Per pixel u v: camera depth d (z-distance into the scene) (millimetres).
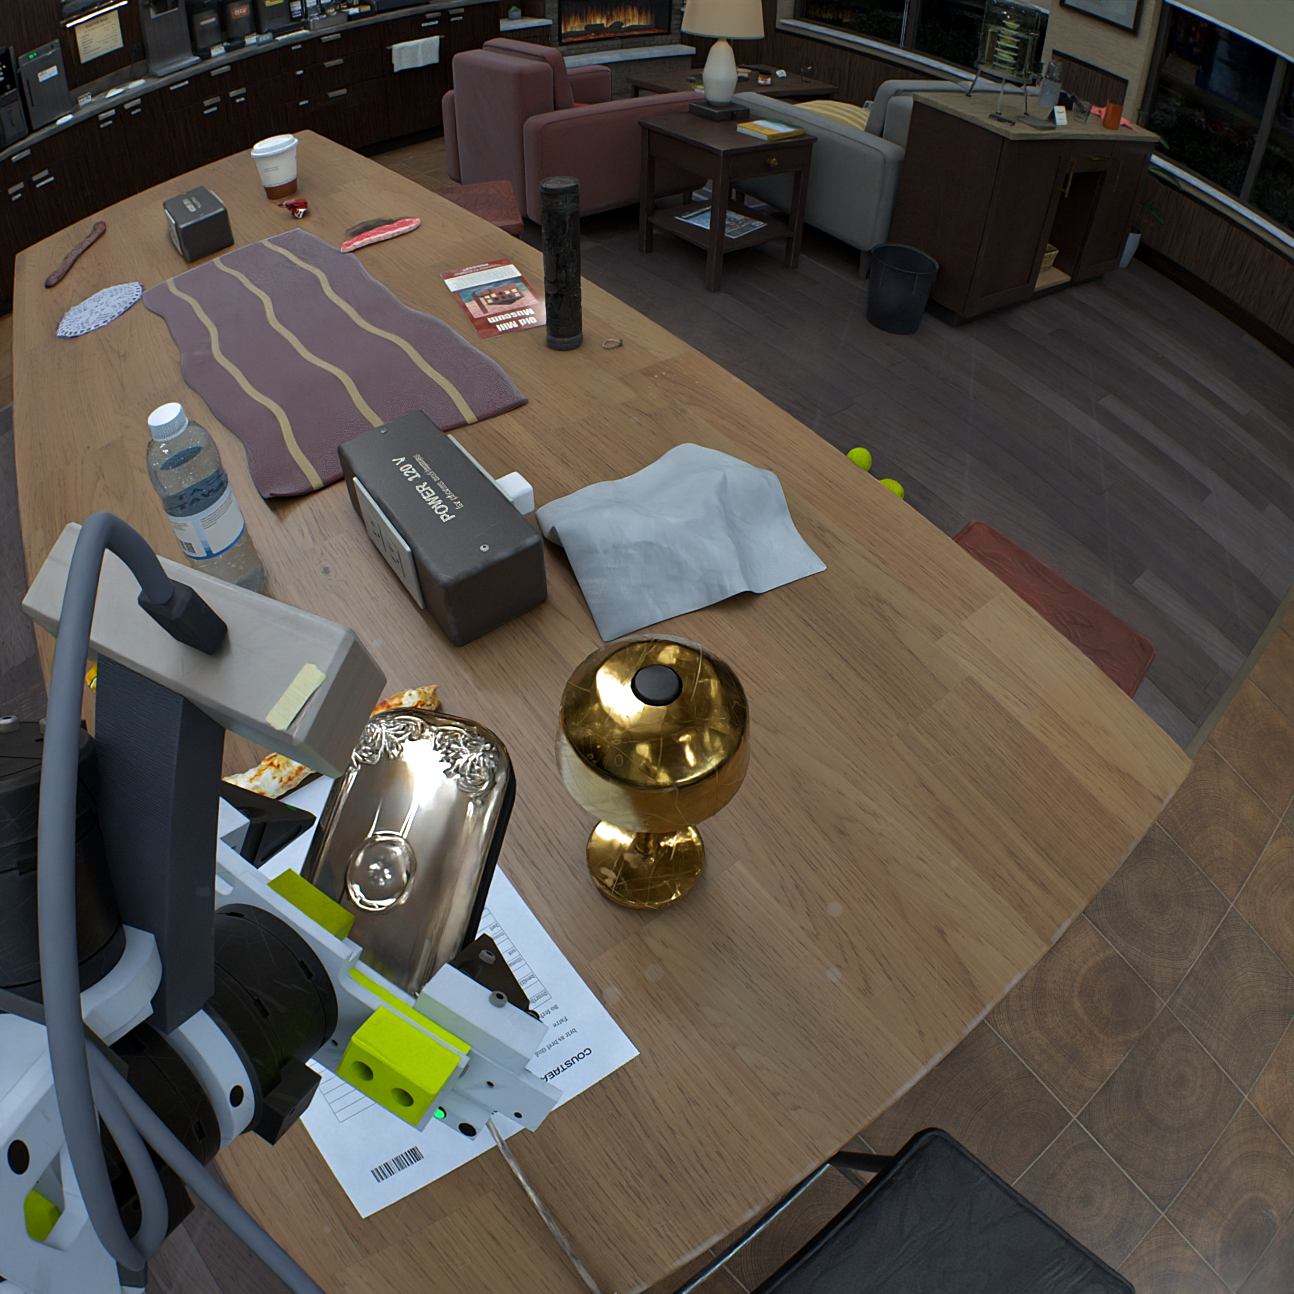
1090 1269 559
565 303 894
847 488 805
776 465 823
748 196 3458
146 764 157
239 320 1024
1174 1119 1175
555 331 926
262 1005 209
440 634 687
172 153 3149
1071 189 2732
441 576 621
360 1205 416
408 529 651
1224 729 1726
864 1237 609
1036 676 670
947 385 2529
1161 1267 985
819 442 848
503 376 908
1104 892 1487
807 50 4422
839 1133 454
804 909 549
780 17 4395
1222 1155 1106
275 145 1234
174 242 1223
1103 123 2406
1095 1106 1218
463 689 654
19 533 2099
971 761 619
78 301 1139
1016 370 2627
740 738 412
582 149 2690
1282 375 2935
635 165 2878
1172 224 3204
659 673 411
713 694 410
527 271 1078
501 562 638
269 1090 197
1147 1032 1296
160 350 994
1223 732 1720
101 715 159
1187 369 2802
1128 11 2577
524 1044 258
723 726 407
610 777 400
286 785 582
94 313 1094
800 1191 988
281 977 221
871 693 657
